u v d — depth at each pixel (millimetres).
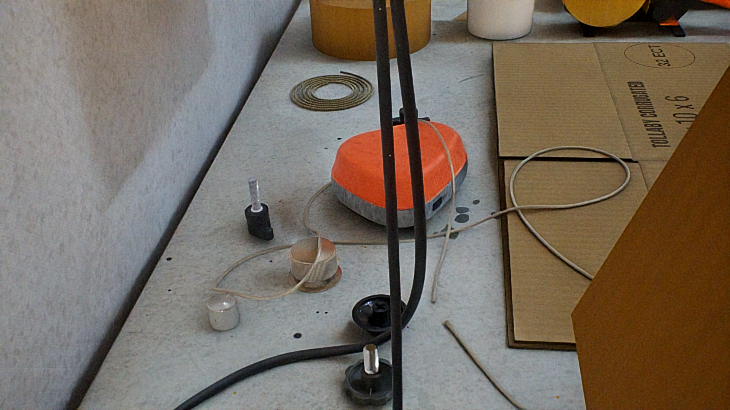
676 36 1049
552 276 615
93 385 551
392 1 377
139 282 688
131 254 669
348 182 697
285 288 634
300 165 800
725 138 298
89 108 585
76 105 565
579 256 633
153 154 711
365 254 668
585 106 841
